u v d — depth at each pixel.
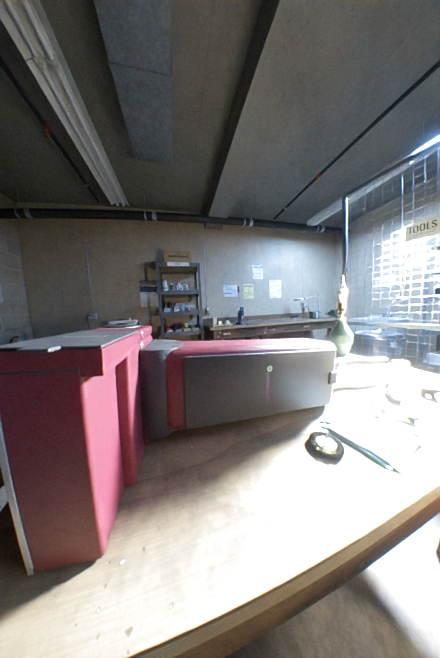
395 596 0.494
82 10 0.666
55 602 0.159
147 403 0.350
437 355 1.790
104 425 0.219
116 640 0.137
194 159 1.610
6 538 0.212
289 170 1.799
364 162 1.690
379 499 0.247
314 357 0.452
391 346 1.744
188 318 2.684
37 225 2.019
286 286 3.127
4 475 0.158
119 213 1.974
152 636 0.140
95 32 0.743
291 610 0.197
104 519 0.204
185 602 0.162
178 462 0.343
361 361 0.643
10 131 1.153
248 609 0.160
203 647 0.162
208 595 0.167
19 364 0.155
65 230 2.112
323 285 3.369
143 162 1.598
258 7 0.706
